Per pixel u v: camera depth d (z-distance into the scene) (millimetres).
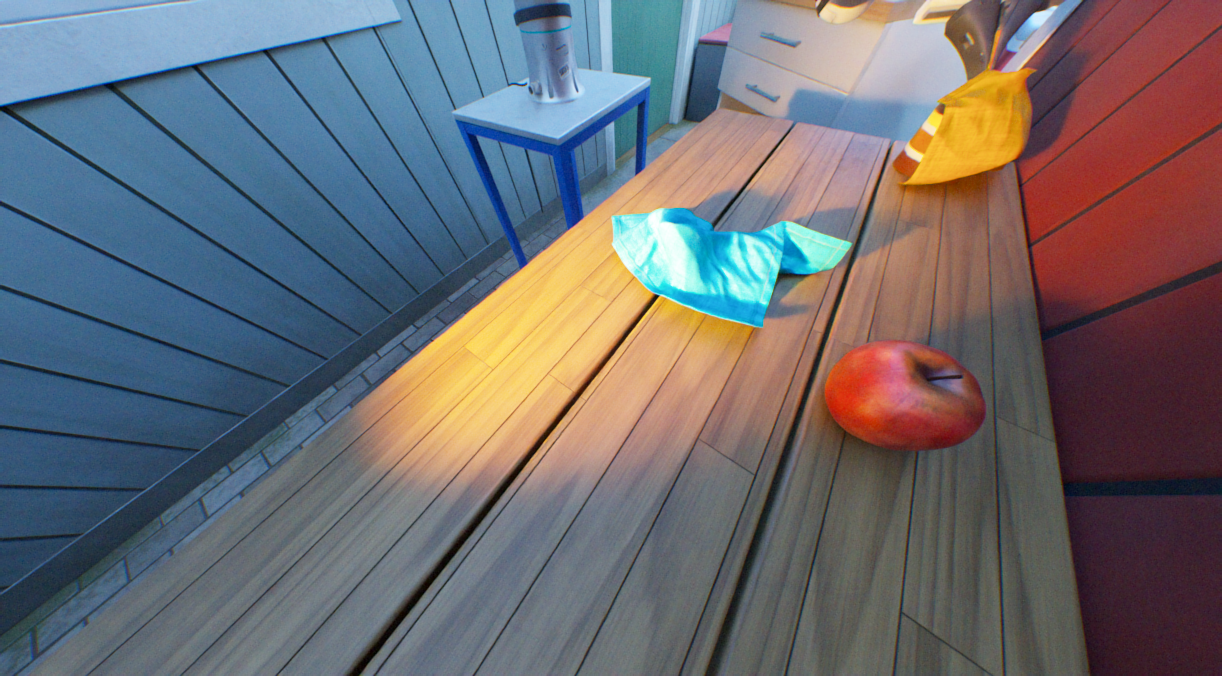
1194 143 216
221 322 853
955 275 279
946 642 141
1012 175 373
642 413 214
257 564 171
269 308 925
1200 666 115
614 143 1982
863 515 172
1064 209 287
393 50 876
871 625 146
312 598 161
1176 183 212
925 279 277
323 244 960
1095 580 150
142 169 641
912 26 794
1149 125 254
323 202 911
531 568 165
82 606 820
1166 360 169
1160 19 304
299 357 1058
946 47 880
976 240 306
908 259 294
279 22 690
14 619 796
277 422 1096
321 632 153
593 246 328
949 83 995
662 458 195
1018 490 176
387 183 1025
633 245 299
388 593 161
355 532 178
